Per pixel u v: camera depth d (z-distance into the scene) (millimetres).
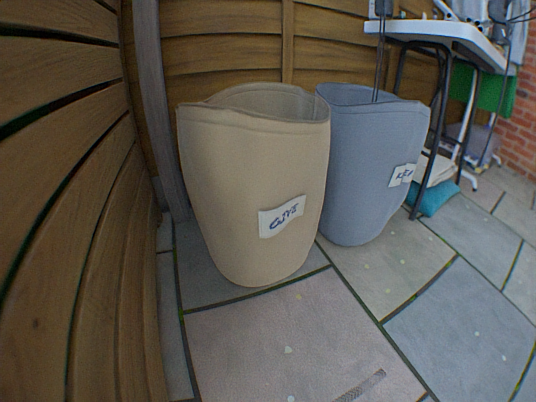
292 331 418
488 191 866
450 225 681
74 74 221
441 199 730
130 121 529
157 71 490
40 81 143
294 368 336
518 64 532
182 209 717
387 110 387
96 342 146
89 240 221
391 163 444
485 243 560
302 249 498
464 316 355
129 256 348
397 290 486
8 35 138
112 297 230
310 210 431
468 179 990
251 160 301
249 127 280
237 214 357
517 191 831
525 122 894
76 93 454
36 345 67
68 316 124
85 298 167
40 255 119
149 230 539
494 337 260
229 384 301
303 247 498
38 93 141
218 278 551
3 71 83
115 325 213
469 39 340
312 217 456
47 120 161
